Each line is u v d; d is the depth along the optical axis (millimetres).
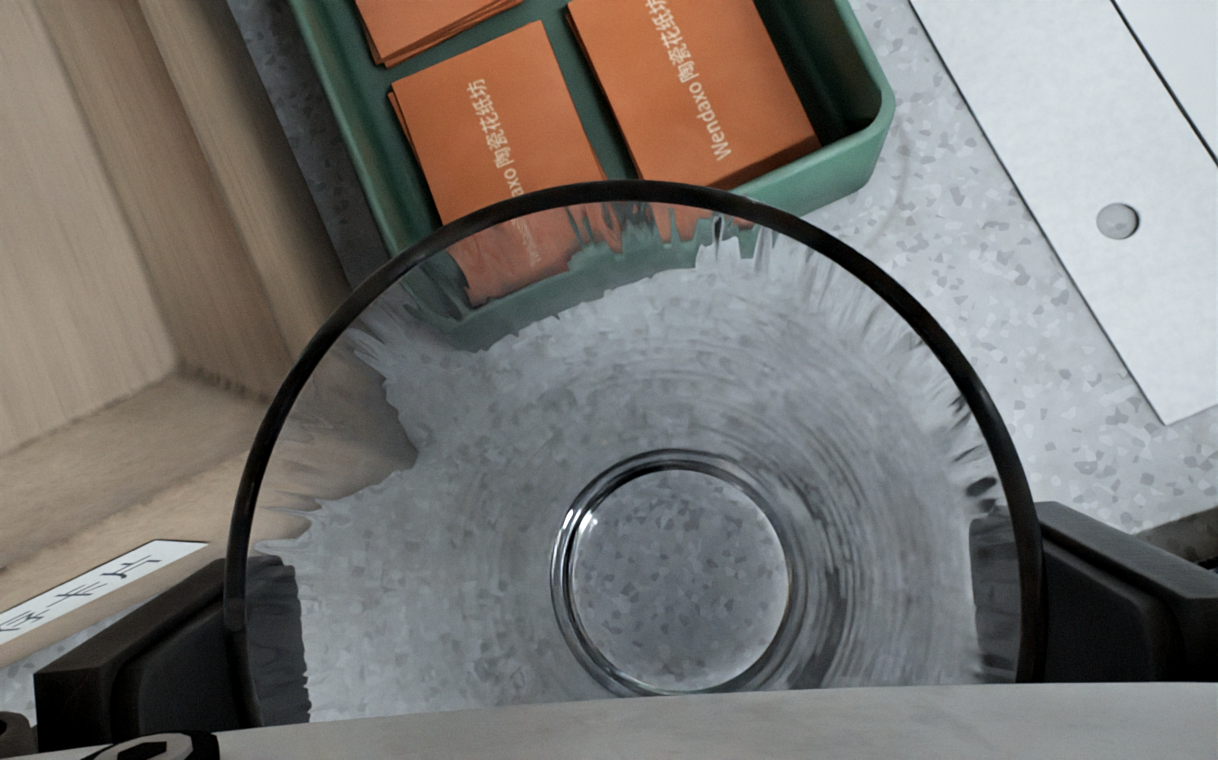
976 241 252
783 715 51
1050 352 245
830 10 234
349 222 275
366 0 274
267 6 289
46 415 149
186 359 149
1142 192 248
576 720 53
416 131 266
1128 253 246
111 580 231
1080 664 98
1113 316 244
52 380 150
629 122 258
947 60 259
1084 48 255
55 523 183
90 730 87
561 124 261
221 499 212
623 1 264
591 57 263
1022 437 243
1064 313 246
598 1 265
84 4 179
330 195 277
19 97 158
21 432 149
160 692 92
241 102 250
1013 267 250
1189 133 249
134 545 216
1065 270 248
